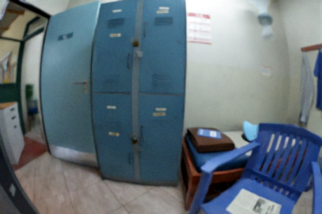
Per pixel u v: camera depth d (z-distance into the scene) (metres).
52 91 1.106
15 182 0.176
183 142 1.222
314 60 0.718
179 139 0.972
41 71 1.067
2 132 0.597
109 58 0.896
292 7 0.784
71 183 0.889
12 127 0.851
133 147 0.990
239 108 1.360
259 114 1.365
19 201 0.135
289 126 0.445
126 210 0.738
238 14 1.193
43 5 0.750
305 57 0.854
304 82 0.929
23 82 1.531
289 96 1.316
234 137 1.127
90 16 1.007
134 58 0.894
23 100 1.566
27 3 0.473
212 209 0.417
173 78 0.910
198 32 1.251
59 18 0.983
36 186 0.627
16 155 0.778
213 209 0.416
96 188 0.922
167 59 0.891
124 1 0.824
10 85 1.147
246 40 1.242
